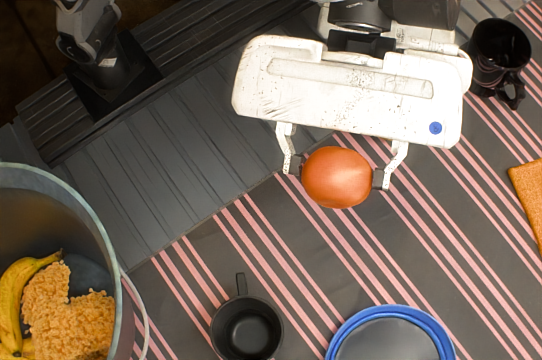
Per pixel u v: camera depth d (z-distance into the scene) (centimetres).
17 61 187.0
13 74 185.1
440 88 45.5
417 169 83.2
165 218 80.8
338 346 73.5
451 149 84.3
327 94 47.5
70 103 83.8
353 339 74.4
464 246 79.0
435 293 76.7
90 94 82.8
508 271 77.6
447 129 45.8
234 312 72.0
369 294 76.8
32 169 57.9
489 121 86.0
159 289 77.1
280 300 76.6
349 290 77.0
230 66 89.5
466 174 82.9
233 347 73.4
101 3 68.8
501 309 75.7
